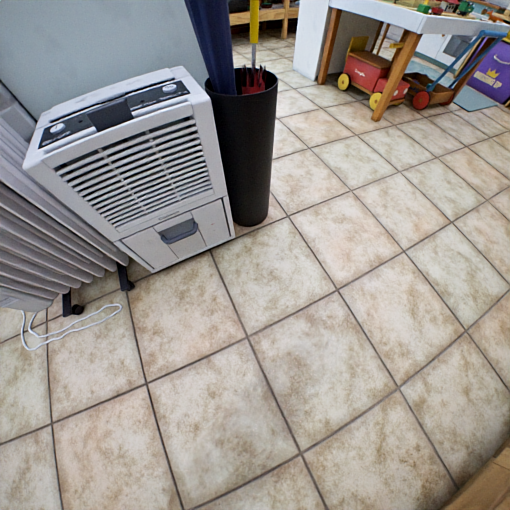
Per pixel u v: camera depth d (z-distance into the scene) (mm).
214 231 584
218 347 557
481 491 302
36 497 384
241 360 539
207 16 227
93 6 251
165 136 298
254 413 479
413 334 545
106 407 487
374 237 699
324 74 1219
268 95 346
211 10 224
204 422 472
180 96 281
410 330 551
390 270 640
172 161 343
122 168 306
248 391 504
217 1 215
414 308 579
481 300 576
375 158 898
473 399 454
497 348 506
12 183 256
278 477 413
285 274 649
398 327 557
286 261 669
